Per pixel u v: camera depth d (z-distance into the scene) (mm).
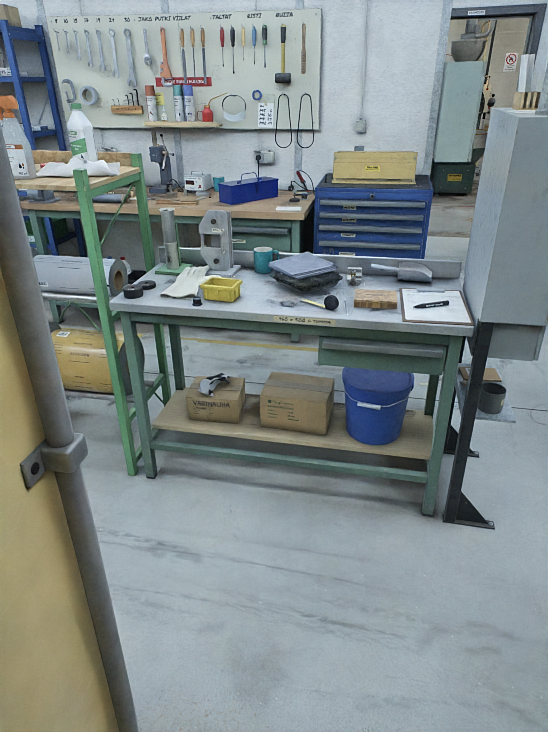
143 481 2384
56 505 281
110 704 368
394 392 2080
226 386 2427
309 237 3904
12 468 244
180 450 2287
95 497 2298
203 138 3825
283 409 2289
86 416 2854
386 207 3218
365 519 2163
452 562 1970
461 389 2110
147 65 3596
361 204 3207
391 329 1801
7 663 254
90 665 335
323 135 3653
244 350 3529
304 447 2589
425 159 3590
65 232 4267
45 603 280
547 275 1624
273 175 3844
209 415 2385
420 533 2095
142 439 2297
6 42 3404
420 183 3316
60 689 303
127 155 2215
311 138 3678
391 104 3485
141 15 3504
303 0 3322
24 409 248
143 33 3521
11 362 237
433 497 2123
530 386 3077
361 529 2116
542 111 1486
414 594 1850
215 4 3431
